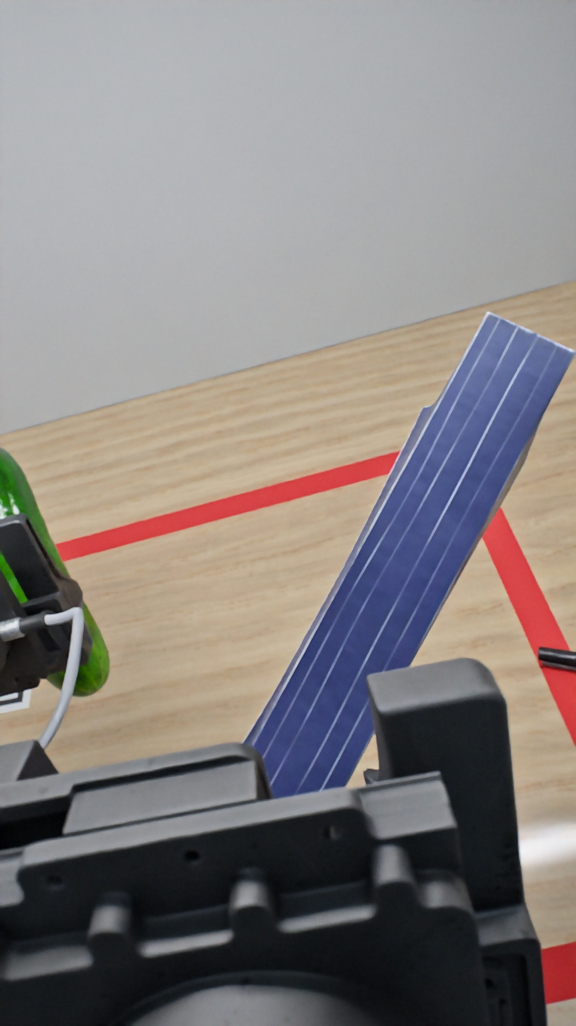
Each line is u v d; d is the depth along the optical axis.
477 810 0.122
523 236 0.786
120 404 0.868
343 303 0.814
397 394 0.778
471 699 0.112
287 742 0.202
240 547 0.686
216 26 0.596
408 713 0.112
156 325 0.797
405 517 0.208
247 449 0.771
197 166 0.677
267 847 0.099
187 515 0.727
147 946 0.100
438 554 0.205
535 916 0.447
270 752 0.202
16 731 0.608
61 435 0.853
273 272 0.771
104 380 0.841
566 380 0.738
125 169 0.669
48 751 0.590
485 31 0.630
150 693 0.605
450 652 0.572
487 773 0.118
